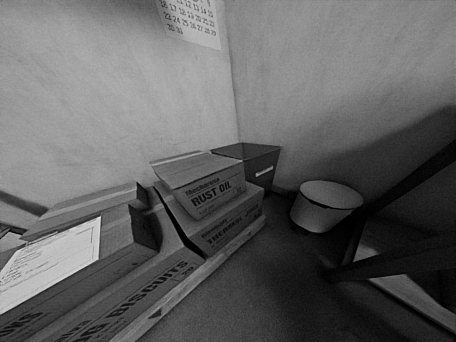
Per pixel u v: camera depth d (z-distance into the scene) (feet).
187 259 1.246
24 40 1.062
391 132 1.352
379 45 1.110
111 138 1.720
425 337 1.132
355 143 1.626
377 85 1.241
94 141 1.628
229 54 2.159
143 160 2.113
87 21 1.199
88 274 0.724
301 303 1.411
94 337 0.920
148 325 1.288
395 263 0.788
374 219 1.801
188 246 1.204
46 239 0.915
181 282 1.410
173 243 1.124
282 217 2.614
